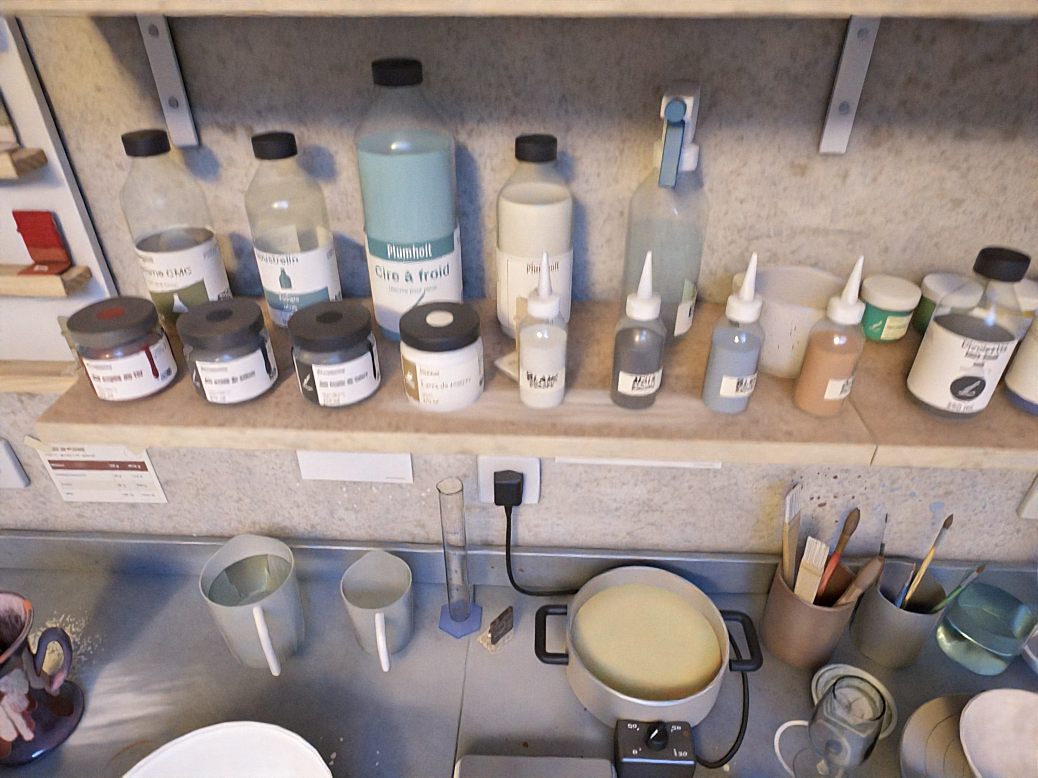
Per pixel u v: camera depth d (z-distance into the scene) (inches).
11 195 27.05
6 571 40.09
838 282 23.54
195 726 32.40
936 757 26.85
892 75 23.85
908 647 33.69
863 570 31.02
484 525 37.39
